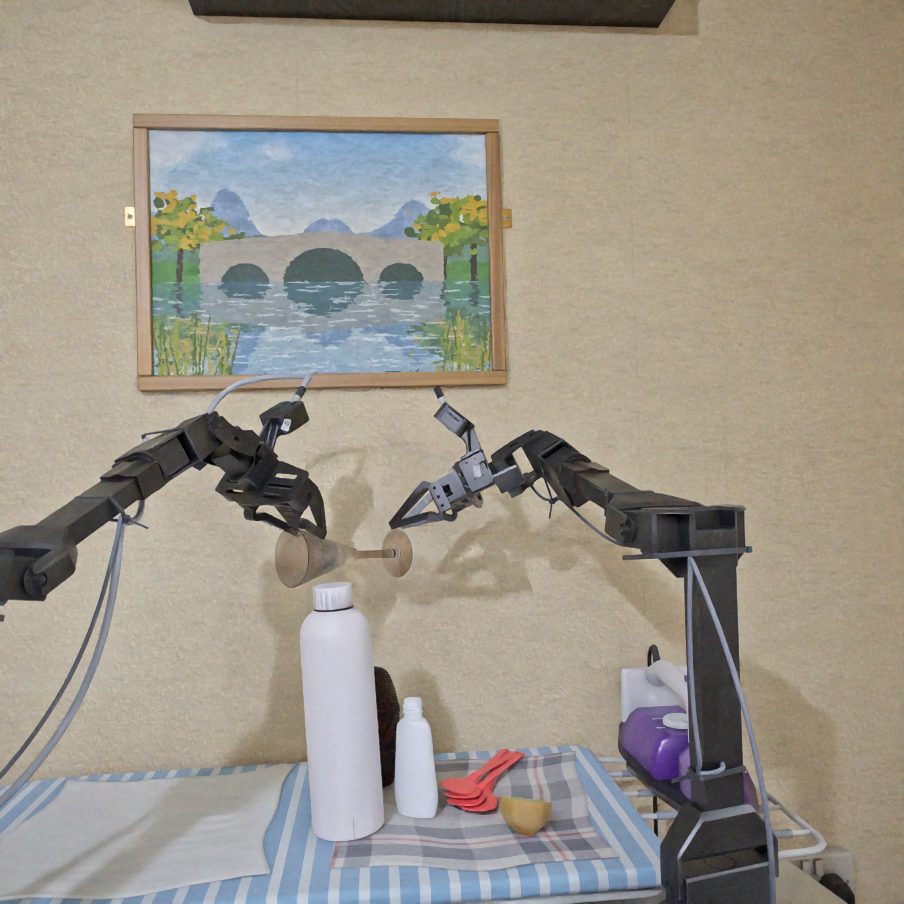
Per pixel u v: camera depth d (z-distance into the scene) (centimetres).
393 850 85.0
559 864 81.3
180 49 121.1
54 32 119.4
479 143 124.4
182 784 104.8
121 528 73.5
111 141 119.8
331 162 122.1
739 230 129.0
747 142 129.5
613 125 127.4
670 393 127.2
